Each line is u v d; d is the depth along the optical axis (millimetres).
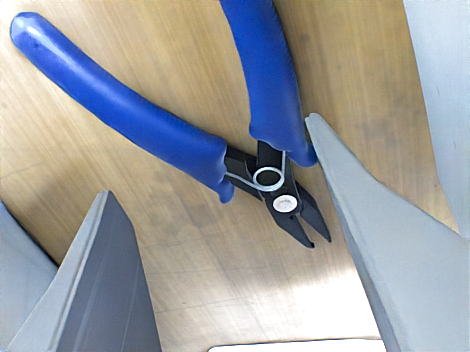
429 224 66
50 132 153
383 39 132
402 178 170
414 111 149
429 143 158
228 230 188
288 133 143
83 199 175
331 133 93
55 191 172
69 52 126
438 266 60
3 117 149
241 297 220
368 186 77
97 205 106
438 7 84
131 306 103
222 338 247
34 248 198
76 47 129
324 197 176
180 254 198
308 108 148
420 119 151
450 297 55
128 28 129
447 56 91
